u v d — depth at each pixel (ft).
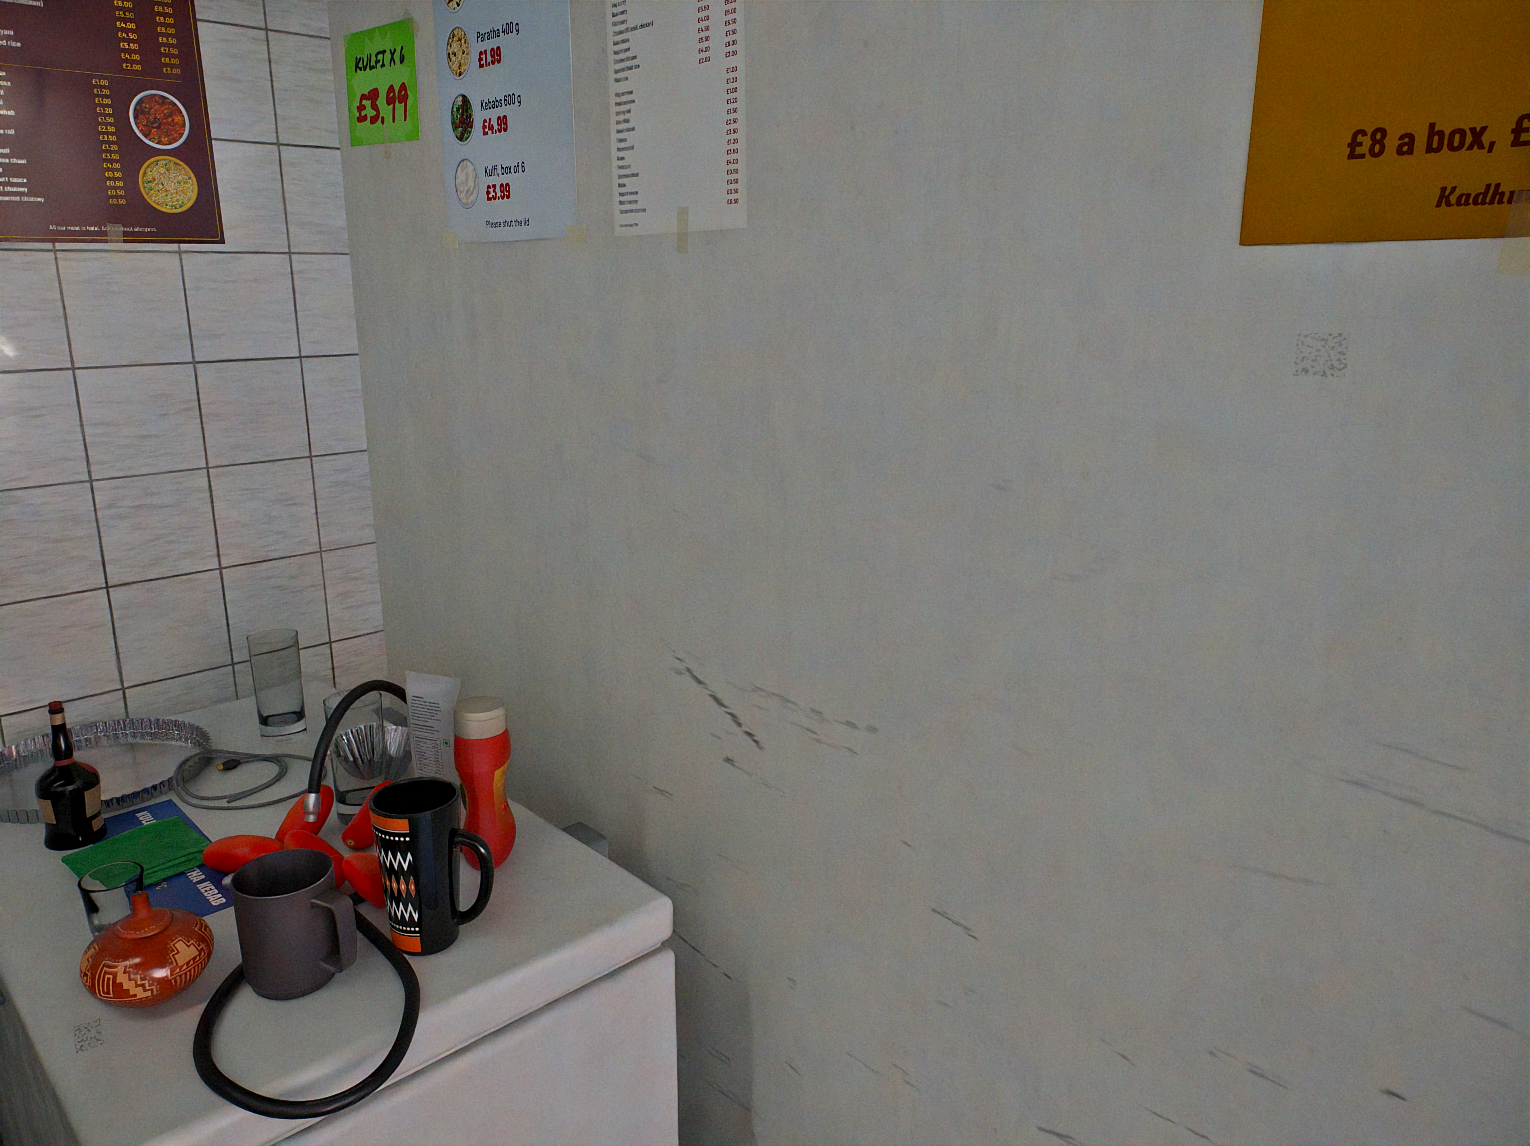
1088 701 2.869
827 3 3.084
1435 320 2.149
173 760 4.792
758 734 3.864
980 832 3.211
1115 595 2.758
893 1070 3.663
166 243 4.952
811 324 3.341
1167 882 2.794
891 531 3.255
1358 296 2.240
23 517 4.775
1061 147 2.652
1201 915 2.741
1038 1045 3.194
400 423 5.442
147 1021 3.125
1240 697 2.569
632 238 3.886
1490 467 2.126
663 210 3.737
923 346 3.052
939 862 3.349
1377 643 2.330
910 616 3.260
